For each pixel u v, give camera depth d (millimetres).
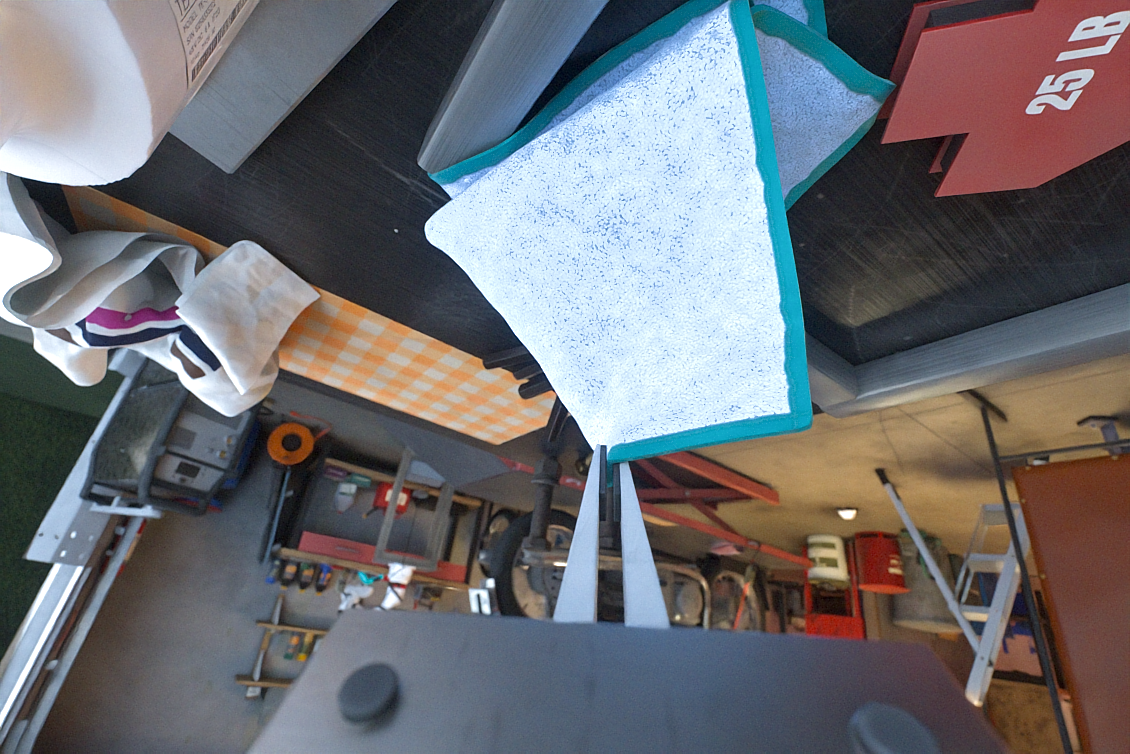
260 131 211
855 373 317
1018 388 1782
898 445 2362
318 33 169
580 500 2370
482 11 167
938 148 185
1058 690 4235
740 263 156
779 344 140
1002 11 136
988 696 4539
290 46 175
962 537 3571
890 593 4088
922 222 215
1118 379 1645
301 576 3794
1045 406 1860
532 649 55
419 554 4446
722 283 158
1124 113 149
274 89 192
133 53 106
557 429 377
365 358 428
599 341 173
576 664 53
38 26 102
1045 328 245
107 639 3189
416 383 460
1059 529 1599
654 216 166
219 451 2132
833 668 51
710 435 136
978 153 167
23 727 2336
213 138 218
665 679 50
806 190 210
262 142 232
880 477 2635
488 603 2093
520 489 2359
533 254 176
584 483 2237
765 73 165
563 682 51
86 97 118
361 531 4227
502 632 58
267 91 193
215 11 130
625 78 166
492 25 148
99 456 2187
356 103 206
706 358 153
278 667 3646
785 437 2482
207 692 3389
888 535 3834
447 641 57
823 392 311
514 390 439
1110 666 1414
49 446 4202
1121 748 1350
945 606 3647
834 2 150
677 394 152
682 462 2761
